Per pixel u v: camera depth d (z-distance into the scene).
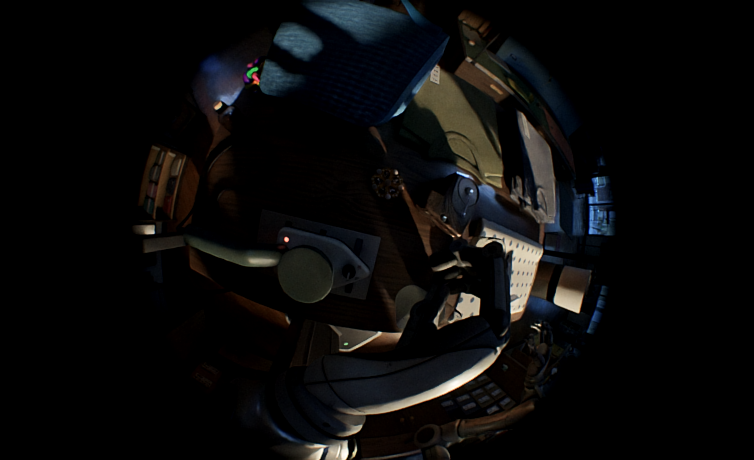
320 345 0.571
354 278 0.232
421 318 0.115
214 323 0.889
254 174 0.232
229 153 0.216
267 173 0.232
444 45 0.101
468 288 0.130
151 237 0.105
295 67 0.135
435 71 0.253
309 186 0.250
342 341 0.827
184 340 0.440
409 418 0.638
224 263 0.223
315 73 0.143
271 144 0.233
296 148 0.242
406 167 0.273
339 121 0.250
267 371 0.819
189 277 0.828
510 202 0.321
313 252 0.159
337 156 0.254
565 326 1.796
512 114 0.266
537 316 1.633
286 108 0.230
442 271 0.134
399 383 0.053
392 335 1.149
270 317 0.995
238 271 0.235
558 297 0.462
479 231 0.302
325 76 0.146
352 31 0.094
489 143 0.287
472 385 1.059
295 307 0.256
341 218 0.261
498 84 0.796
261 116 0.222
